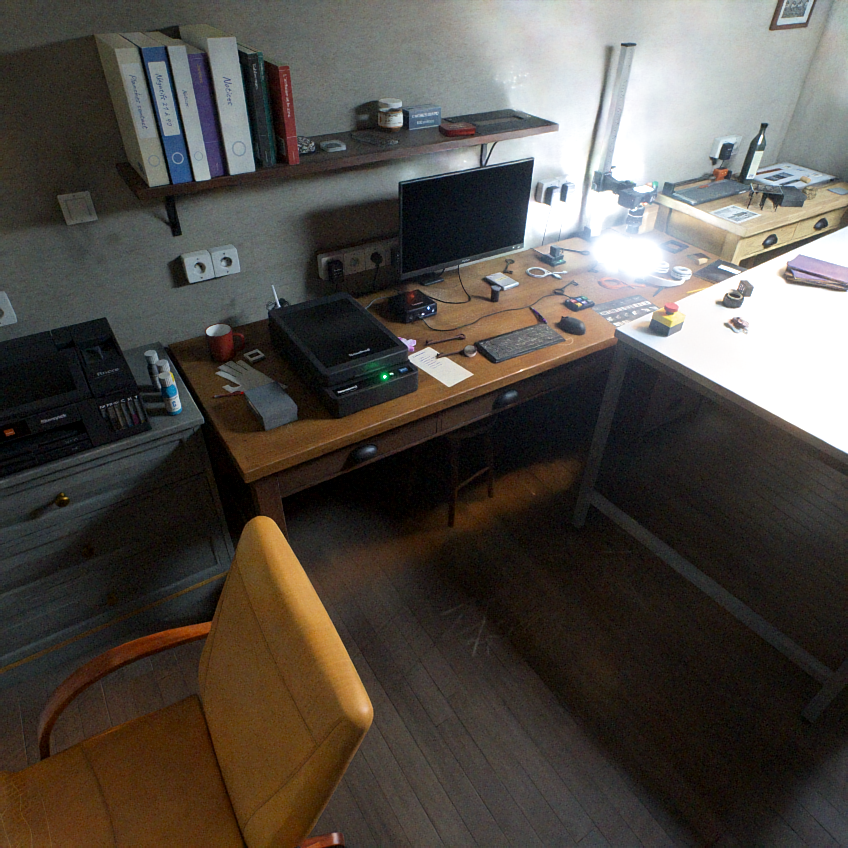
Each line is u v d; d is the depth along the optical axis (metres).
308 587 1.083
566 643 2.051
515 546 2.363
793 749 1.801
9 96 1.510
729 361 1.749
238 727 1.128
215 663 1.232
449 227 2.113
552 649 2.033
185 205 1.866
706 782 1.728
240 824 1.145
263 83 1.599
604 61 2.401
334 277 2.182
